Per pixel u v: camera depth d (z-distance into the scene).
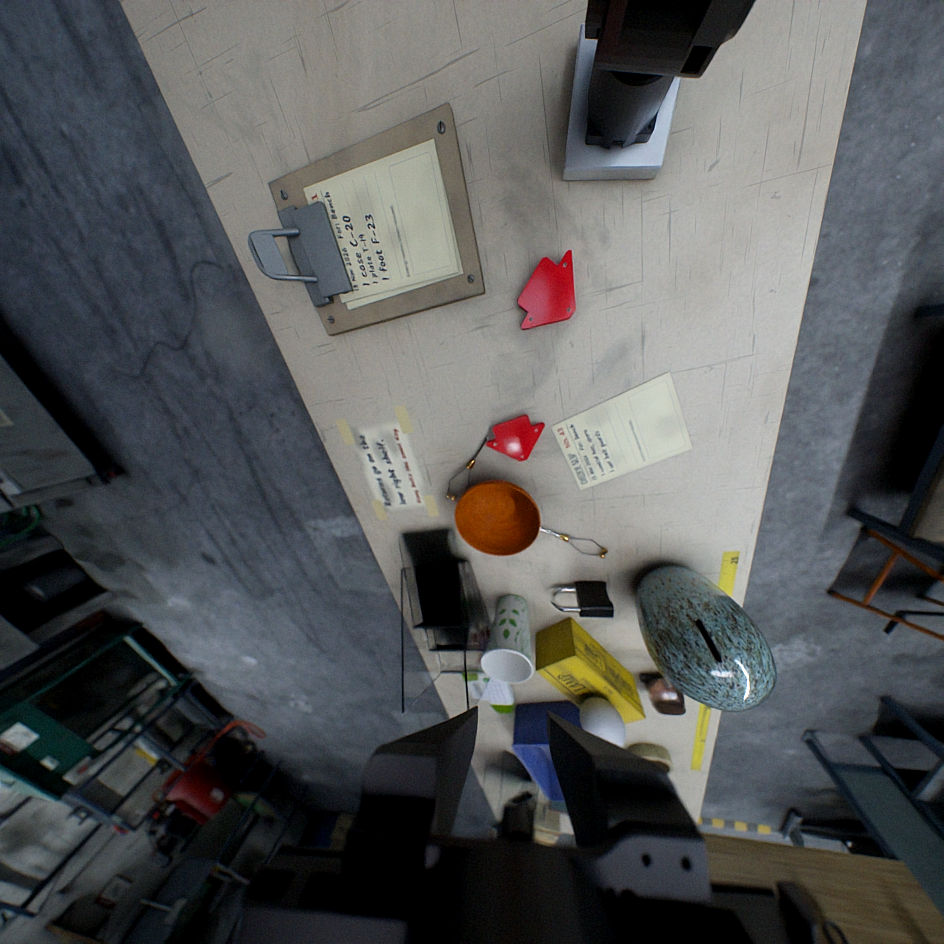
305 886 0.082
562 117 0.234
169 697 2.930
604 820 0.089
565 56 0.220
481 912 0.062
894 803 1.547
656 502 0.365
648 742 0.596
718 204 0.242
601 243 0.264
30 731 1.987
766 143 0.223
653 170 0.230
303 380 0.369
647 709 0.550
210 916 2.969
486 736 0.692
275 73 0.250
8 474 1.359
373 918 0.076
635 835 0.082
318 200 0.272
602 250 0.267
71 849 2.360
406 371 0.343
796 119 0.216
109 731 2.589
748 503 0.347
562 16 0.212
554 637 0.465
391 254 0.282
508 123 0.241
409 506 0.429
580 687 0.441
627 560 0.410
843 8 0.193
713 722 0.535
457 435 0.369
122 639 2.524
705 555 0.387
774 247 0.248
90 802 2.202
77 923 2.344
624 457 0.345
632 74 0.171
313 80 0.248
